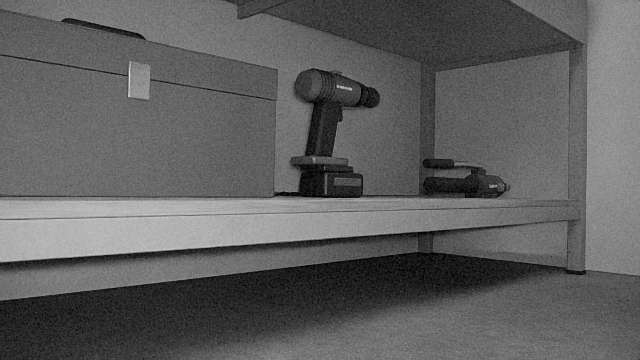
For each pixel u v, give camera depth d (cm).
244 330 86.1
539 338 84.5
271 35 151.1
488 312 102.3
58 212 52.1
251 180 86.2
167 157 75.6
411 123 198.6
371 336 84.2
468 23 137.7
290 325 89.9
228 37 140.7
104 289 116.7
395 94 191.7
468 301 112.3
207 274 136.3
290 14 133.7
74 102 66.5
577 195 151.9
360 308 103.9
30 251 50.2
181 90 77.2
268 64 150.3
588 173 162.1
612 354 76.4
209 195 80.6
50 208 51.5
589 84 162.5
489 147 186.2
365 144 180.0
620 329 90.6
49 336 79.7
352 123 175.4
